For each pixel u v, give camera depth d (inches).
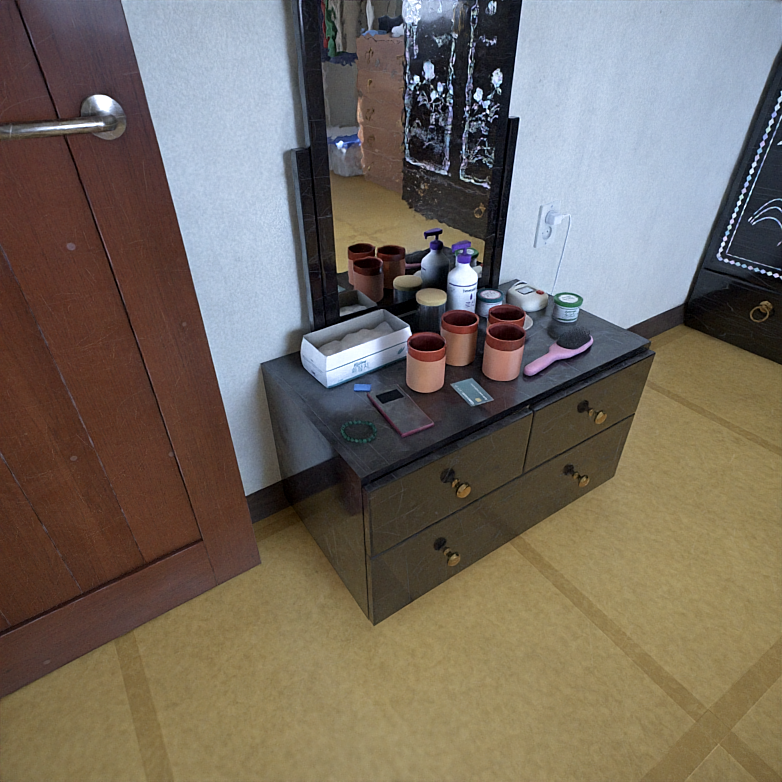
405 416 40.02
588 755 38.96
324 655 44.91
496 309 46.86
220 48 34.17
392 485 36.40
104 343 33.84
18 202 28.06
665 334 87.39
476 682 43.00
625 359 50.65
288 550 53.55
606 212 64.35
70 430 35.40
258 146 38.24
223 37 33.98
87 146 28.14
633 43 53.52
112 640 46.41
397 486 36.78
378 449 37.62
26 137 24.80
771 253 74.43
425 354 40.68
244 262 41.84
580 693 42.31
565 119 53.37
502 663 44.20
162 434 39.33
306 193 39.71
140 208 30.86
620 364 47.49
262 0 34.22
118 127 28.20
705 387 75.28
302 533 55.25
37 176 27.96
